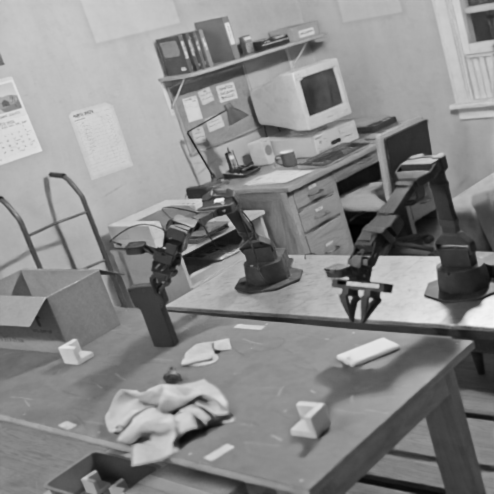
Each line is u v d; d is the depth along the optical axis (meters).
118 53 4.478
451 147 5.342
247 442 1.788
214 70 4.985
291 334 2.284
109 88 4.437
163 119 4.704
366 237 2.076
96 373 2.314
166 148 4.721
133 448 1.872
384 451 1.809
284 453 1.715
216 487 2.432
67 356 2.409
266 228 4.612
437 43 5.087
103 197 4.412
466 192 3.415
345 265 2.011
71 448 3.605
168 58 4.616
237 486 2.413
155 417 1.863
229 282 2.867
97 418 2.049
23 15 4.067
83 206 4.079
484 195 3.217
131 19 4.539
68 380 2.310
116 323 2.633
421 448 3.037
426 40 5.120
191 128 4.840
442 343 2.038
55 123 4.200
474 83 5.114
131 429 1.872
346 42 5.449
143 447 1.861
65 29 4.239
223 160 5.042
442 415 2.074
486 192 3.224
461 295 2.319
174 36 4.521
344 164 4.701
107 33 4.425
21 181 4.064
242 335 2.350
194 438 1.853
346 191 5.431
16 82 4.042
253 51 5.018
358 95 5.573
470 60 5.068
